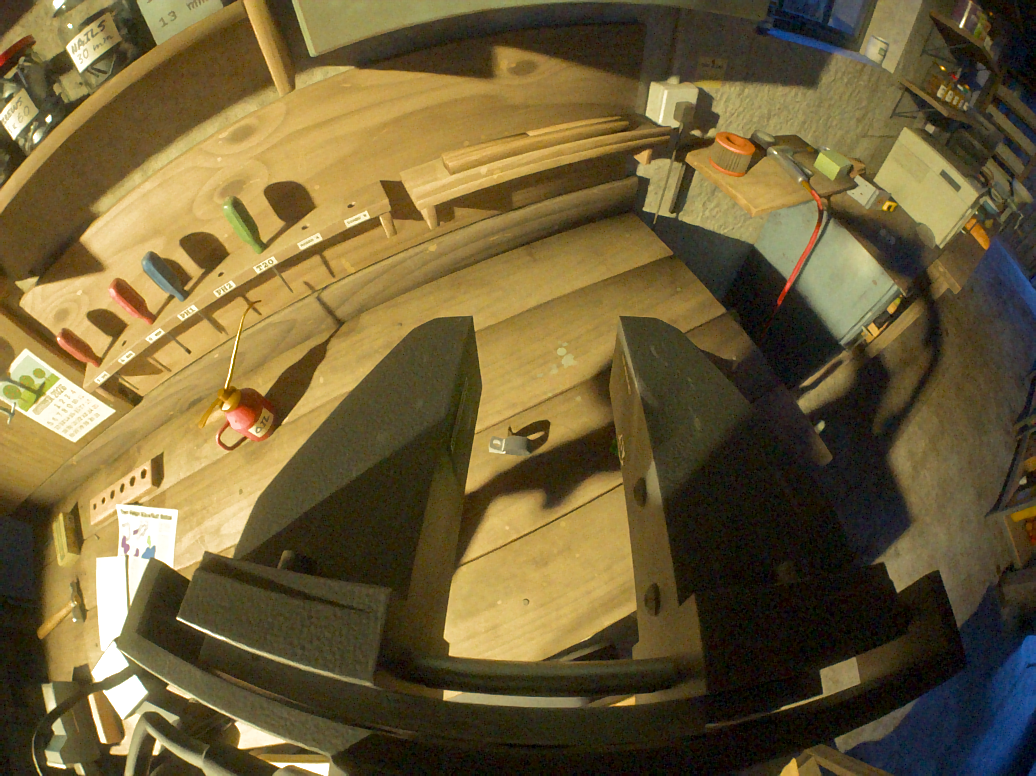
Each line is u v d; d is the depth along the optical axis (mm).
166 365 517
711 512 56
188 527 521
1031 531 860
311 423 601
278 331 616
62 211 234
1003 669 683
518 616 469
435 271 697
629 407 85
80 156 209
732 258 1263
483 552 510
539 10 367
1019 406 1375
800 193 635
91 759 224
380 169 475
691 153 683
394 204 537
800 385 1488
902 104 768
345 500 61
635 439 79
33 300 257
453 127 470
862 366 1580
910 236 806
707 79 555
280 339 633
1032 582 677
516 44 389
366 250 584
